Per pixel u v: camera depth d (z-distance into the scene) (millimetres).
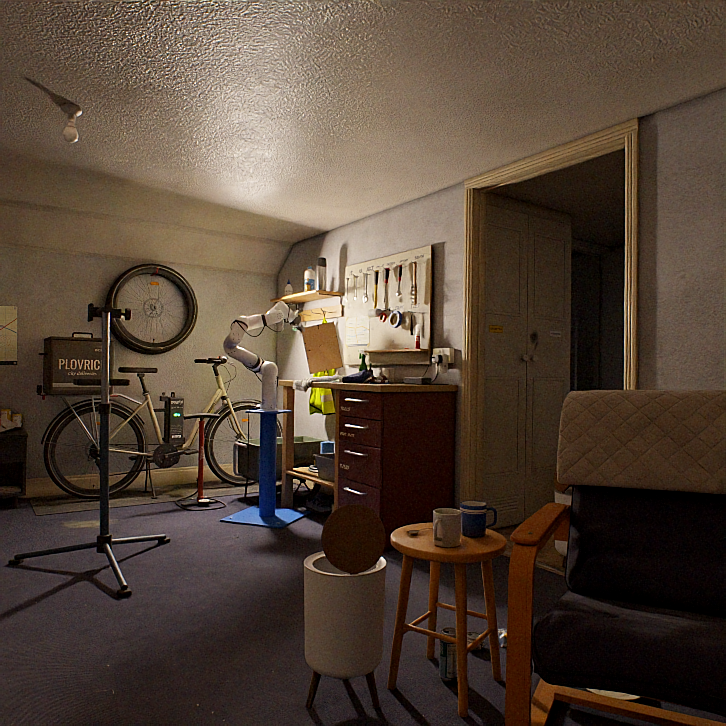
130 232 4415
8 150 2963
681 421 1740
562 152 2794
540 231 3791
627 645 1256
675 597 1595
